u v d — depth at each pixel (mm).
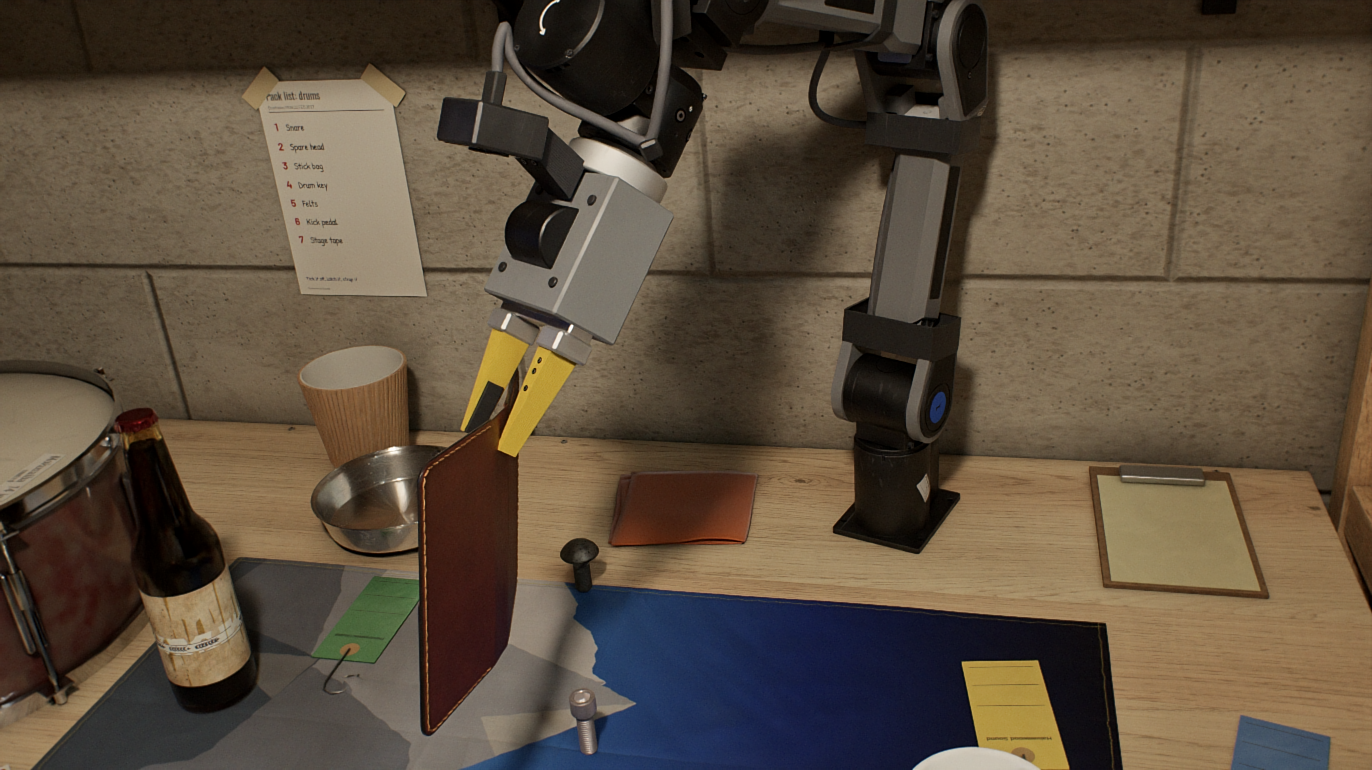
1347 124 958
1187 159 997
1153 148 999
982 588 965
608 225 649
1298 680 843
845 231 1090
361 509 1123
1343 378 1048
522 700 882
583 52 610
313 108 1153
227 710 896
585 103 646
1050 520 1045
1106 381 1097
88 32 1173
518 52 630
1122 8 958
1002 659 884
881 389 981
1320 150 971
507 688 895
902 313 970
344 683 906
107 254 1284
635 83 641
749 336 1157
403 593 1012
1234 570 953
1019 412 1129
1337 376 1048
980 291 1086
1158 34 961
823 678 880
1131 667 867
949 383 990
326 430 1162
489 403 693
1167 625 907
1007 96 1007
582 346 658
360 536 1043
